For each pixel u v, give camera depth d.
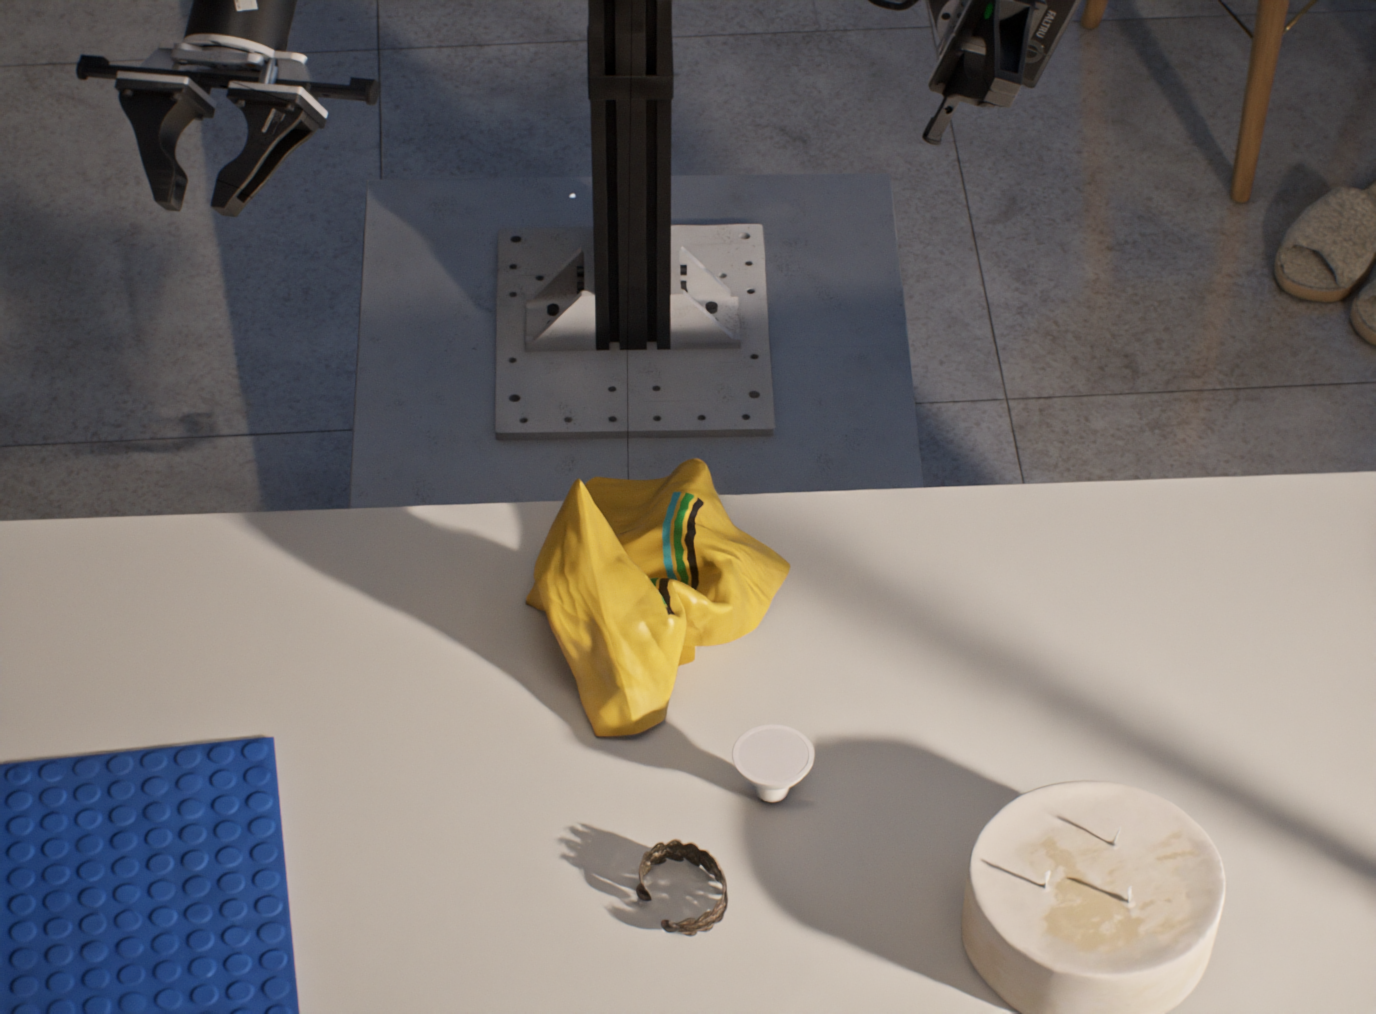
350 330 3.385
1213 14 3.738
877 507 2.251
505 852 2.054
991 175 3.552
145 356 3.358
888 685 2.146
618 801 2.081
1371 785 2.094
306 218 3.497
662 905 2.028
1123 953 1.927
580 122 3.604
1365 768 2.104
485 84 3.645
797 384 2.695
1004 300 3.423
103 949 1.998
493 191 2.848
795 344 2.726
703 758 2.105
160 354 3.360
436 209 2.832
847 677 2.151
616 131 2.516
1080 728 2.124
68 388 3.326
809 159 3.566
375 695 2.137
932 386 3.338
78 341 3.371
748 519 2.242
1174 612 2.190
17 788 2.079
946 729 2.122
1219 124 3.611
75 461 3.259
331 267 3.447
